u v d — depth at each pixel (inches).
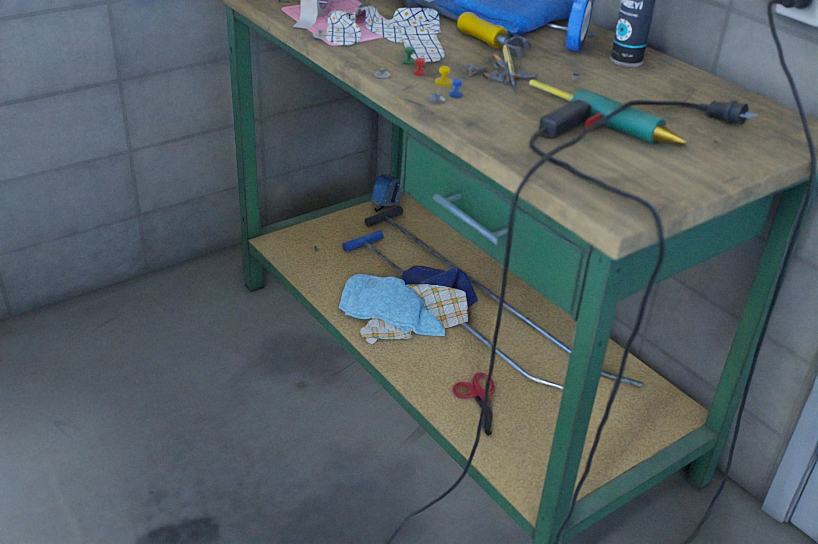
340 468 79.32
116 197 94.72
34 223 90.65
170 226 100.61
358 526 74.21
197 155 98.05
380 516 75.17
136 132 92.31
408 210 102.41
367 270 92.27
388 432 83.20
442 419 75.00
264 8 75.20
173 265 103.50
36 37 81.60
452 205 59.57
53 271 94.68
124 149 92.47
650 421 75.96
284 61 98.62
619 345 84.14
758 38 64.67
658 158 56.00
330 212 101.42
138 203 96.67
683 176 54.21
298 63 99.84
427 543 73.13
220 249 106.49
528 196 53.24
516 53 67.82
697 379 80.01
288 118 102.79
